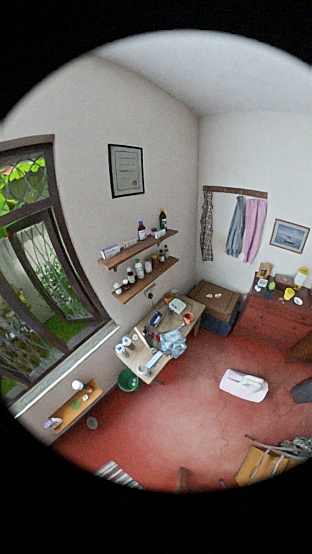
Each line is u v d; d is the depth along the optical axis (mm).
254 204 1141
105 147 458
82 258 583
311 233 953
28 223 368
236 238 1388
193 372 1253
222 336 1665
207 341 1635
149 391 1015
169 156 880
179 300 1332
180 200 1223
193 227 1630
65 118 206
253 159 955
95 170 479
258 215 1165
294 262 1193
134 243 829
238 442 447
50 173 332
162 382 1051
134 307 1074
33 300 1303
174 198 1134
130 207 772
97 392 603
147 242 862
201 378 1180
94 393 586
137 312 1126
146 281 935
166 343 922
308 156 631
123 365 1078
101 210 605
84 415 540
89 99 221
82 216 519
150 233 1016
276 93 323
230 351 1471
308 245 1021
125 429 562
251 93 418
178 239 1408
